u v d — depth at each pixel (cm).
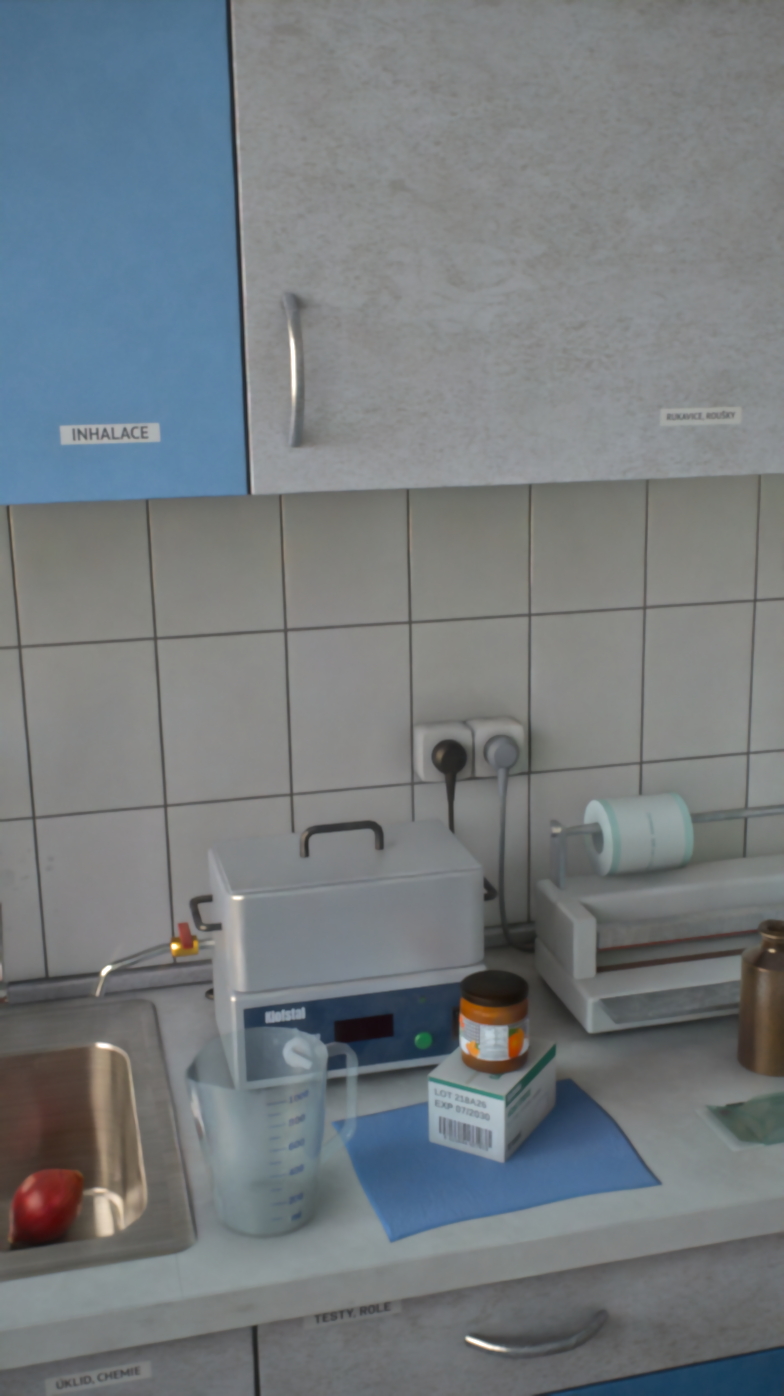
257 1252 117.0
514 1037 130.7
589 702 173.7
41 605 155.0
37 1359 109.5
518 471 131.4
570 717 173.5
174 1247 117.3
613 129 126.3
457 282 126.0
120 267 118.9
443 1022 143.9
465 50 121.7
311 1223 120.8
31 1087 152.7
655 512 170.1
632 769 177.2
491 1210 122.1
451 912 141.5
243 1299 112.7
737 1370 130.5
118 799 162.1
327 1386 120.0
